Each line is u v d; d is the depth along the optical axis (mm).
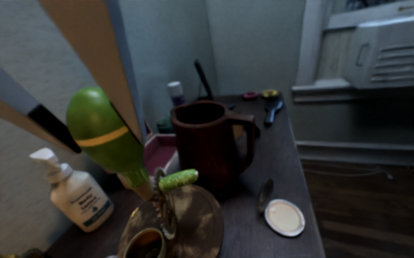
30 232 277
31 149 277
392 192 1071
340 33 1038
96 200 293
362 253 829
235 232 254
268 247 229
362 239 880
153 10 575
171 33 686
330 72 1168
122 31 55
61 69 317
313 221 248
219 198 312
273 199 291
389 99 1051
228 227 262
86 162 363
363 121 1170
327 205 1070
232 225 264
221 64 1262
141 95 523
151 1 564
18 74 262
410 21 736
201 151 250
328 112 1211
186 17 815
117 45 51
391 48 801
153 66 578
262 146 428
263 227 253
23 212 269
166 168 344
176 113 298
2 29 245
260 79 1233
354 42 993
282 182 319
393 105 1062
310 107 1231
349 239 890
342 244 876
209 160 258
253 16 1035
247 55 1170
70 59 331
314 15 929
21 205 267
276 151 401
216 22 1117
